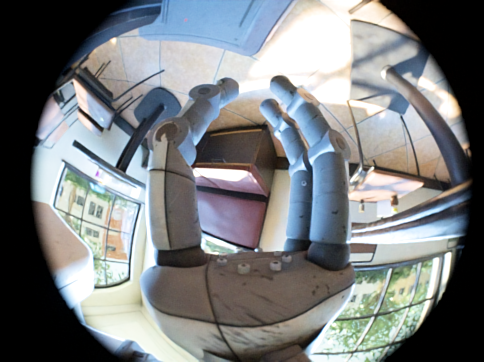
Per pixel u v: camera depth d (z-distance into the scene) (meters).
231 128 0.996
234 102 0.739
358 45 0.154
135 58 0.292
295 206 0.064
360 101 0.412
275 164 1.193
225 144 0.874
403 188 0.291
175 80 0.567
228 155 0.816
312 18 0.141
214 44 0.239
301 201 0.063
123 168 0.563
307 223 0.058
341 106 0.525
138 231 1.364
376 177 0.337
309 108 0.054
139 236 1.368
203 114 0.052
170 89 0.642
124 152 0.805
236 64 0.467
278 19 0.142
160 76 0.512
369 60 0.185
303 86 0.512
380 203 0.478
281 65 0.431
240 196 1.188
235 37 0.196
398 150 0.519
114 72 0.306
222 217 1.101
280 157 1.229
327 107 0.577
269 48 0.351
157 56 0.348
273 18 0.135
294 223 0.061
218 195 1.197
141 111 0.831
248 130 0.857
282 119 0.076
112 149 0.923
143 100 0.692
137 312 0.700
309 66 0.387
